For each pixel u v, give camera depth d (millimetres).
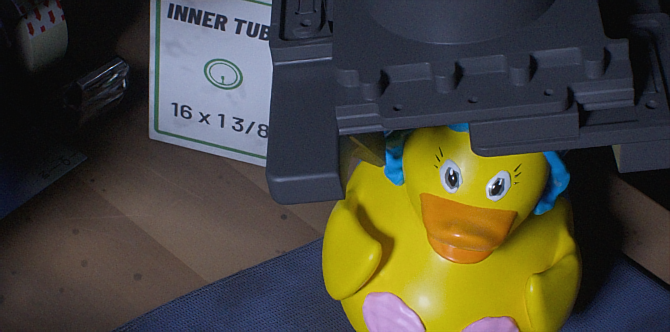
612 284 602
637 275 606
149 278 586
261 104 605
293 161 418
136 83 659
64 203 608
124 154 630
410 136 523
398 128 408
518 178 508
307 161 417
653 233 625
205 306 577
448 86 401
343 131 410
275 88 444
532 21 411
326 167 414
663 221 630
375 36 416
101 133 637
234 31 581
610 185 642
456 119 397
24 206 605
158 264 591
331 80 442
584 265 608
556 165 523
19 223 599
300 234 608
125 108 648
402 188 552
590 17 408
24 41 605
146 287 583
